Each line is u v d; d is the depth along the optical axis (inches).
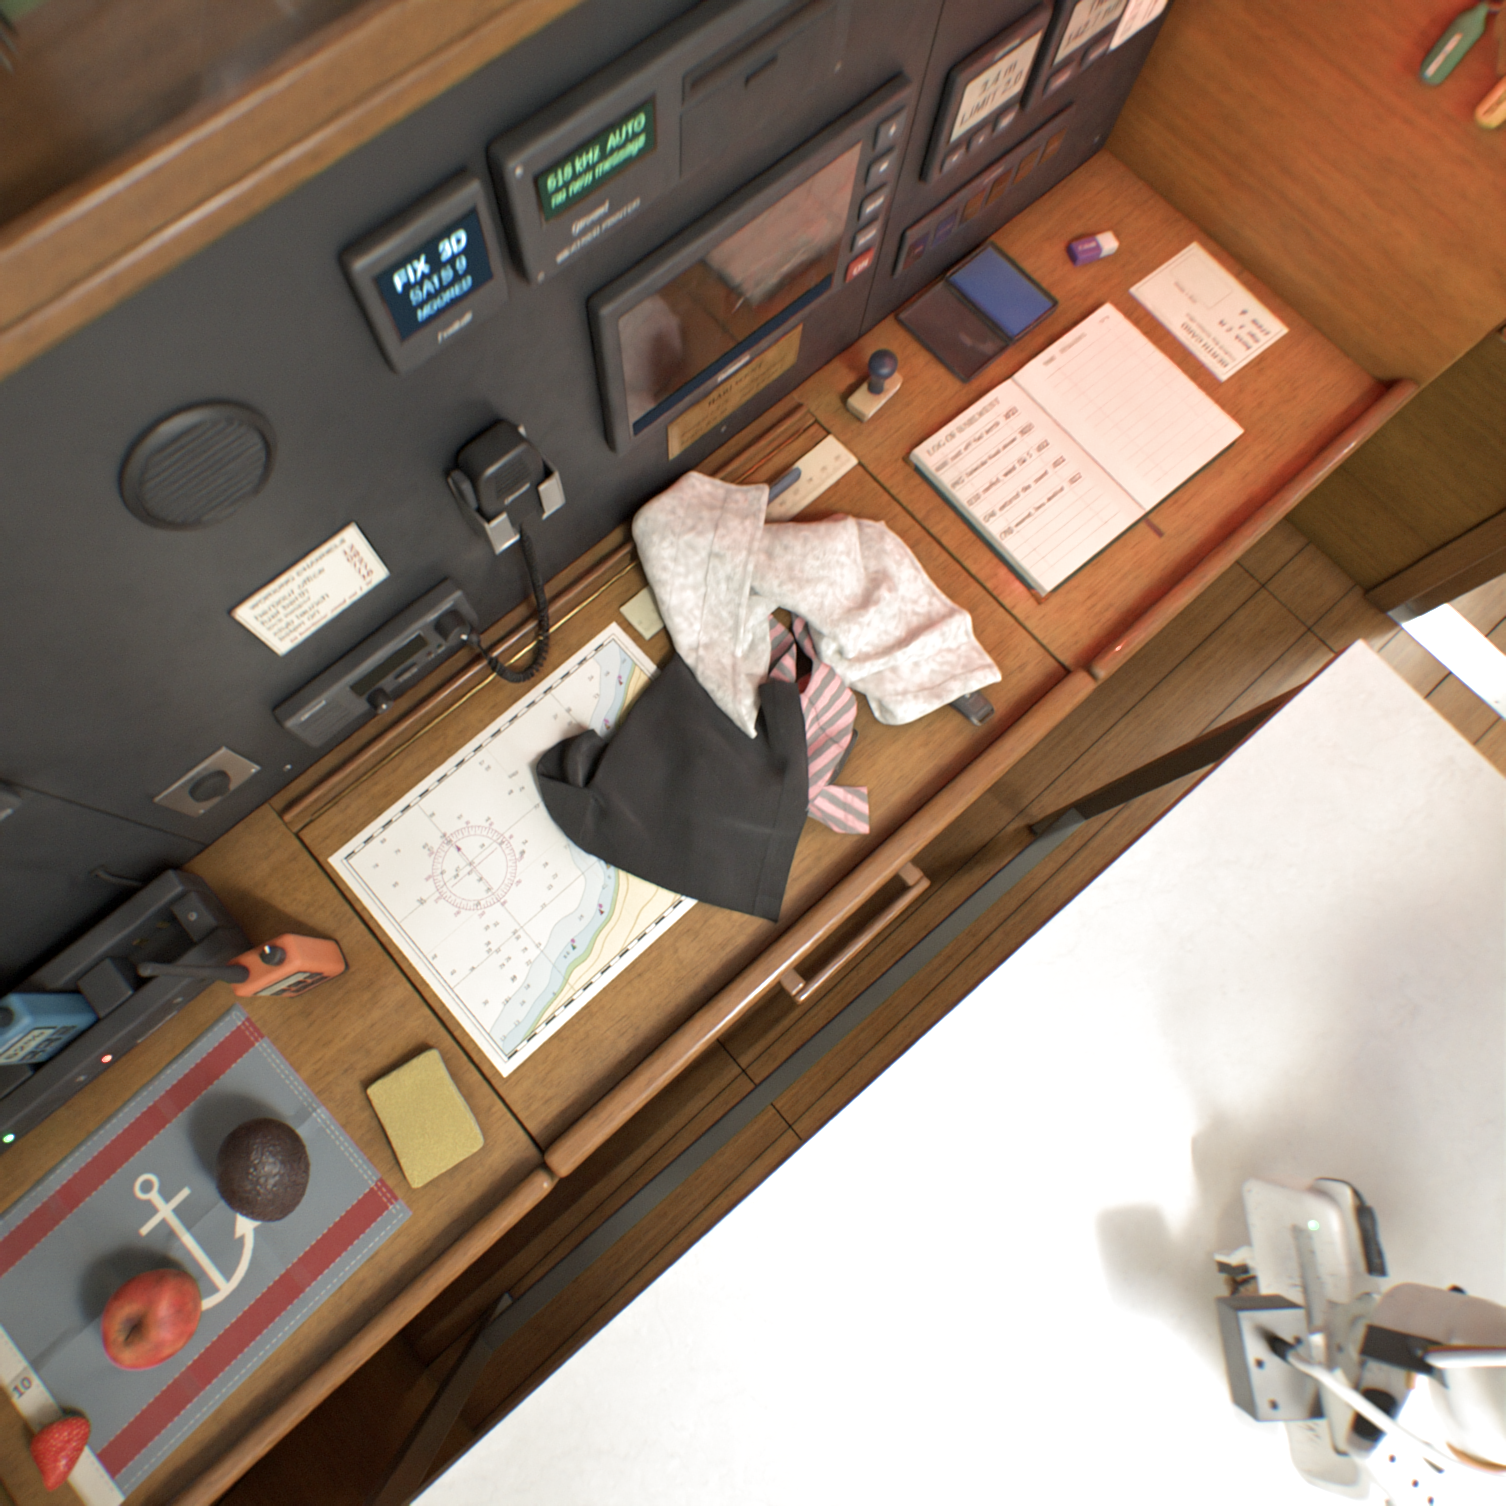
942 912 67.42
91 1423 31.66
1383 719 35.41
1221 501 40.49
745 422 40.69
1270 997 32.91
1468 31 31.15
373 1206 33.38
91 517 20.92
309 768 37.17
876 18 26.37
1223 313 42.68
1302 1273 27.44
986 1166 31.47
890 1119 31.78
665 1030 34.96
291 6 17.97
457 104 19.37
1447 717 71.45
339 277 20.60
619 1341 30.07
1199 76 39.46
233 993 35.06
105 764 28.04
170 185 16.18
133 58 17.62
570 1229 62.13
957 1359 30.08
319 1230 33.17
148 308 18.13
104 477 20.35
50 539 20.61
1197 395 41.13
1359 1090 32.21
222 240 18.11
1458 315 37.75
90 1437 31.56
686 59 21.59
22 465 18.81
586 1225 62.20
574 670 38.18
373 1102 33.59
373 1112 34.14
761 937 35.82
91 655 24.18
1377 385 41.97
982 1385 29.91
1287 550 74.59
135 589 23.49
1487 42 31.66
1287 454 41.07
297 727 32.32
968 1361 30.07
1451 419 60.06
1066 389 41.11
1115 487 40.17
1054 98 37.53
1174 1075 32.24
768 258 30.51
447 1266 31.82
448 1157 33.18
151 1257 32.89
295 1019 34.87
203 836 35.52
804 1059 56.79
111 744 27.51
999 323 41.93
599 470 35.08
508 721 37.63
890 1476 29.28
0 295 15.65
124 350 18.44
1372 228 38.12
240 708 30.70
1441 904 33.77
